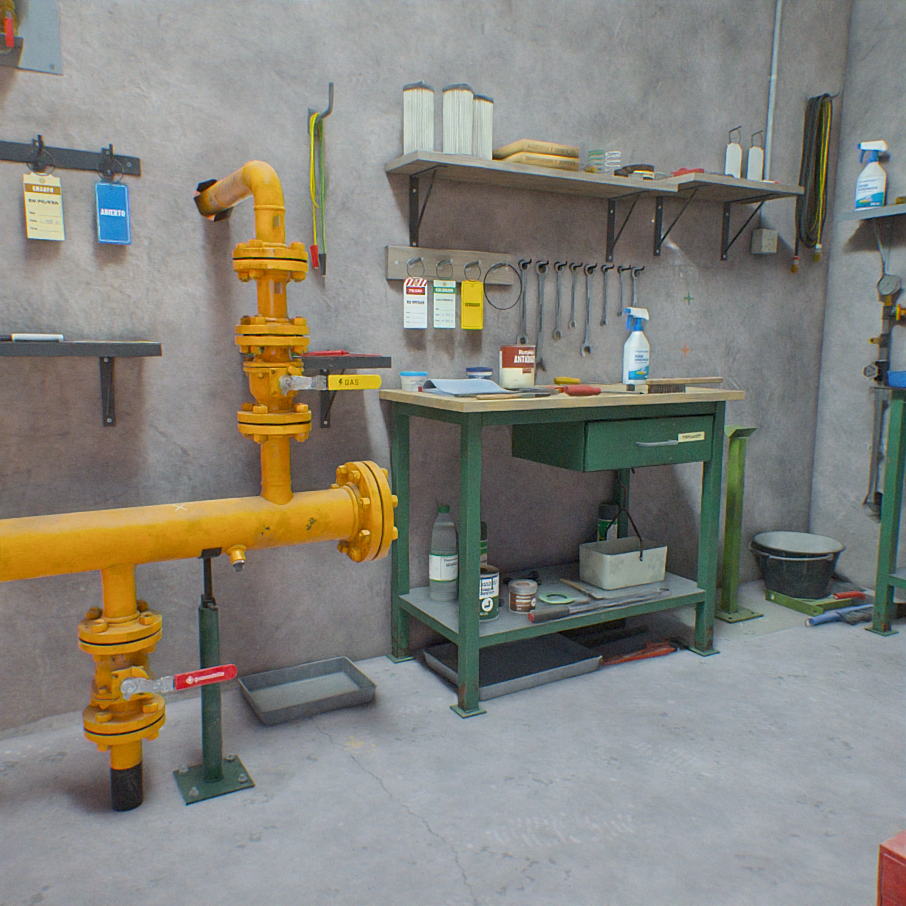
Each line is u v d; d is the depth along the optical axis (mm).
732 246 2940
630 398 2157
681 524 2994
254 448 2162
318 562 2295
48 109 1837
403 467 2328
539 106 2465
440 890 1420
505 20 2372
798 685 2268
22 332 1864
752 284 3016
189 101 1977
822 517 3303
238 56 2020
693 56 2736
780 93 2958
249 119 2051
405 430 2316
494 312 2479
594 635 2621
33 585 1942
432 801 1684
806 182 2981
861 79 3061
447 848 1533
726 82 2824
